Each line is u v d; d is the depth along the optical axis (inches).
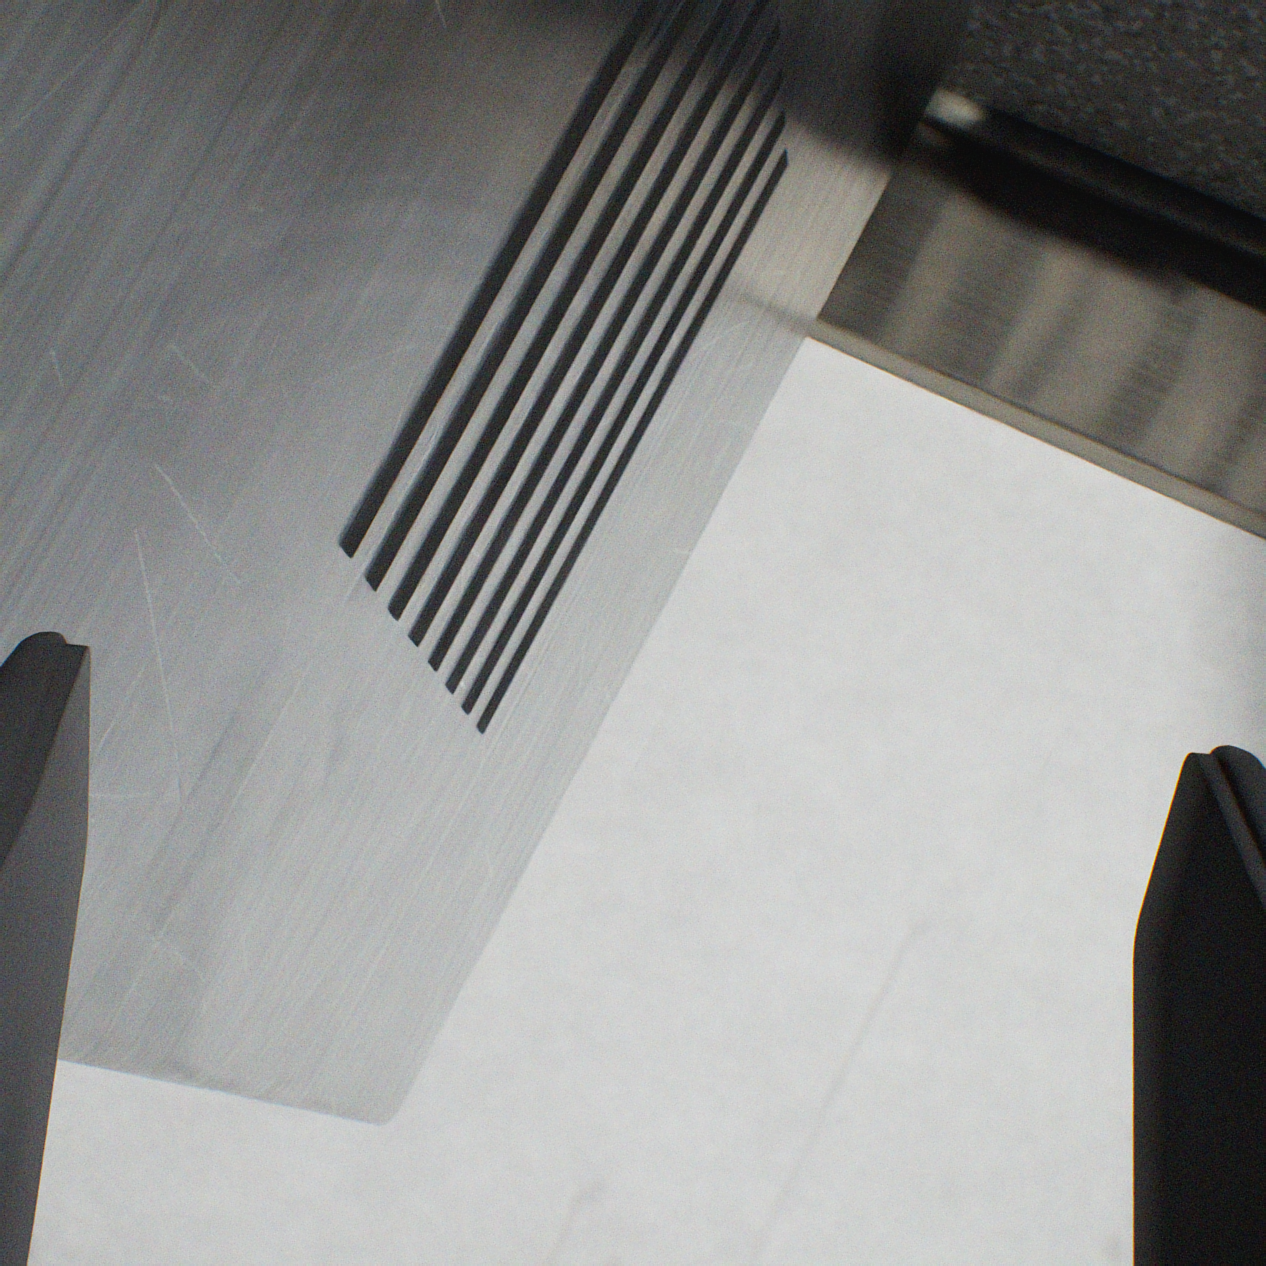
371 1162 22.94
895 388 24.04
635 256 14.10
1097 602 23.25
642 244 14.13
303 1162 23.03
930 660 23.34
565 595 16.43
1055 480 23.59
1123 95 21.89
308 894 13.85
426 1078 23.06
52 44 7.04
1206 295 23.17
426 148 10.20
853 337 23.63
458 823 16.58
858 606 23.57
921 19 18.74
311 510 10.93
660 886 23.19
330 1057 16.23
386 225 10.18
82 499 8.64
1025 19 21.49
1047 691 23.11
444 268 11.10
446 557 13.31
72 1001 10.97
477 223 11.24
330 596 11.75
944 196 23.78
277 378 9.83
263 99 8.52
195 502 9.62
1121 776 22.83
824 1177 22.34
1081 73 21.90
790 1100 22.54
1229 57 20.37
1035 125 23.34
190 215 8.40
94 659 9.40
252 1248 22.91
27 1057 3.95
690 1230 22.39
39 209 7.41
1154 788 22.76
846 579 23.65
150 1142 23.28
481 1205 22.71
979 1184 22.13
